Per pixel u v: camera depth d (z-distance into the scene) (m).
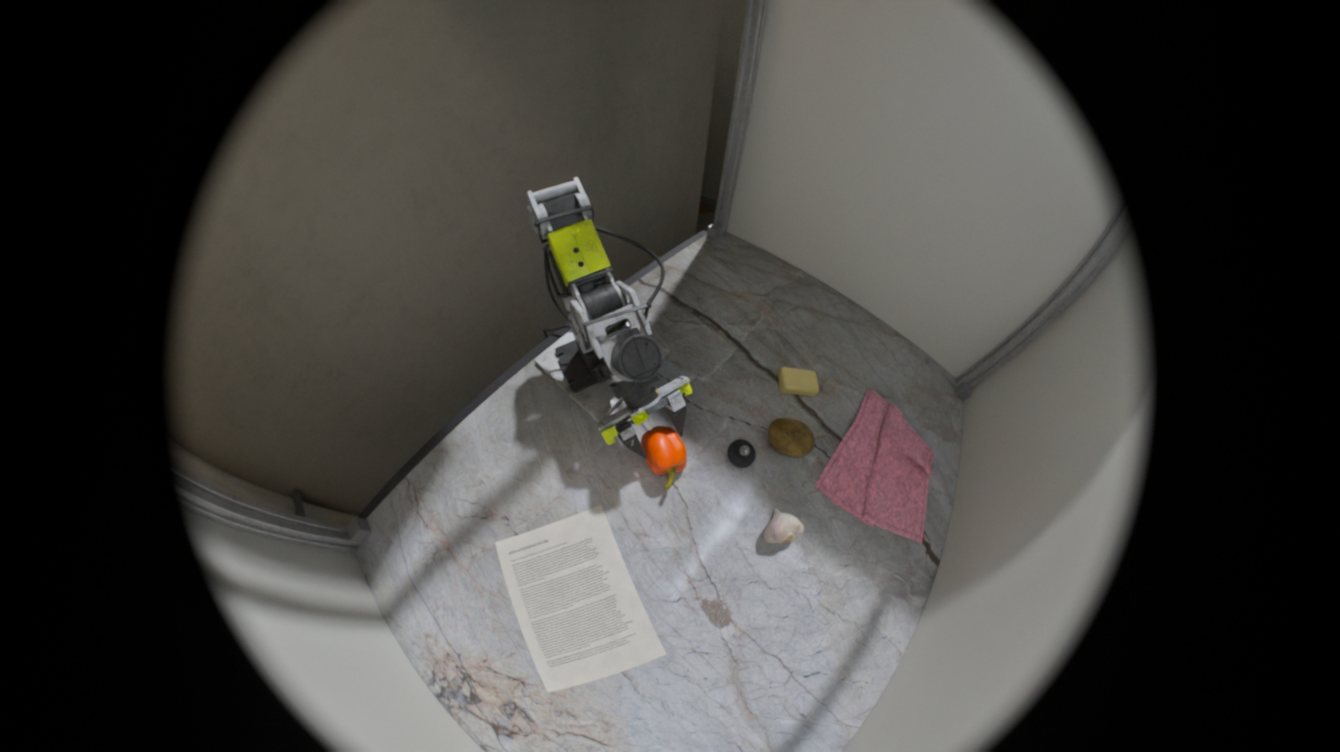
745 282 0.776
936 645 0.228
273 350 0.337
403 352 0.728
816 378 0.570
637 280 0.768
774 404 0.567
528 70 0.496
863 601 0.349
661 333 0.660
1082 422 0.156
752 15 0.342
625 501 0.459
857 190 0.546
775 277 0.798
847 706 0.239
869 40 0.262
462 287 0.803
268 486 0.371
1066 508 0.137
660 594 0.378
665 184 1.287
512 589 0.364
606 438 0.394
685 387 0.448
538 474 0.476
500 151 0.622
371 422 0.715
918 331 0.651
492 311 0.964
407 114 0.360
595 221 1.108
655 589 0.382
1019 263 0.323
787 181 0.661
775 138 0.590
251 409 0.299
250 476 0.303
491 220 0.749
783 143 0.587
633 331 0.322
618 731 0.243
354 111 0.252
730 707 0.268
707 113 1.132
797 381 0.563
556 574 0.386
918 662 0.232
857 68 0.330
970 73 0.165
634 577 0.392
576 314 0.360
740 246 0.882
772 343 0.655
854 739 0.189
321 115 0.193
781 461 0.501
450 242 0.680
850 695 0.251
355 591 0.269
